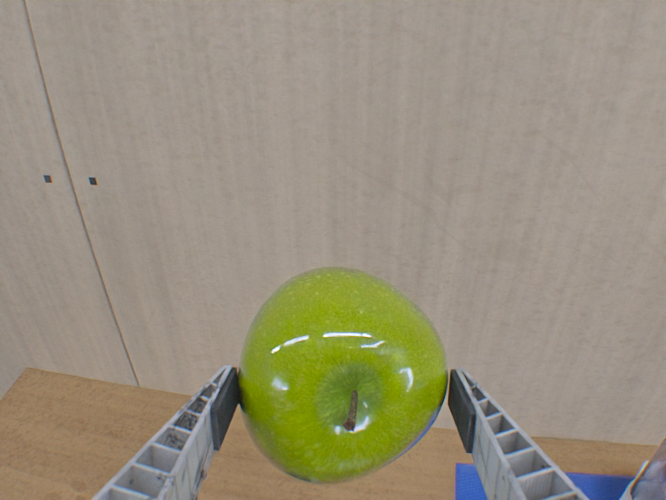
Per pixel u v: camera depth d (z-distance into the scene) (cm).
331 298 16.5
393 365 16.4
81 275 53.3
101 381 63.5
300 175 42.3
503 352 50.0
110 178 45.4
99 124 42.4
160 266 50.6
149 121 41.5
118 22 37.0
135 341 58.0
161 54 38.0
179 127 41.4
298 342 15.9
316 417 15.9
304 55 36.6
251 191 43.9
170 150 42.8
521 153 38.2
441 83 36.2
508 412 55.0
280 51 36.6
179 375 60.3
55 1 36.5
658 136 35.5
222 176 43.5
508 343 49.3
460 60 35.0
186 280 51.1
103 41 38.0
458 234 43.2
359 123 38.9
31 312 58.5
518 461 12.8
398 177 41.0
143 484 12.2
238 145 41.6
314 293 16.8
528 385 52.2
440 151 39.2
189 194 45.1
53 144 44.2
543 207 40.5
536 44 33.5
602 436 55.2
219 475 52.8
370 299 16.8
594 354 48.4
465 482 51.7
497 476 12.7
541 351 49.2
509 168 39.1
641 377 49.2
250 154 41.9
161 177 44.5
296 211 44.4
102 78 39.8
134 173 44.7
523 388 52.5
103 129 42.6
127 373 61.9
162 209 46.5
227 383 17.0
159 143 42.6
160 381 61.6
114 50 38.3
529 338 48.5
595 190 38.9
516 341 49.0
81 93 40.9
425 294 47.4
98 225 48.9
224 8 35.4
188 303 53.0
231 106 39.7
